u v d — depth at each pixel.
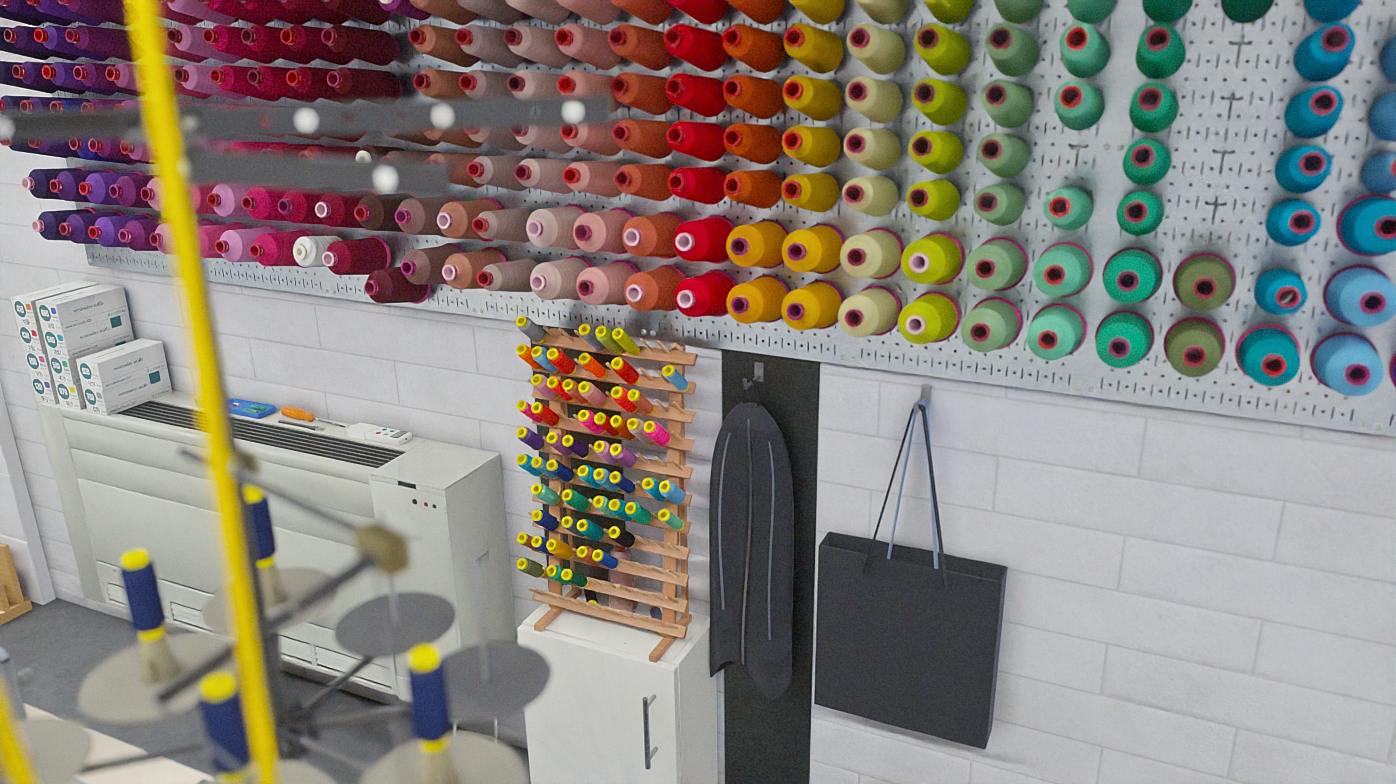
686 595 2.192
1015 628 1.957
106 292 2.656
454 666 1.033
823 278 1.874
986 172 1.698
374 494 2.276
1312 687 1.763
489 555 2.367
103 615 3.236
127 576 0.972
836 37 1.690
